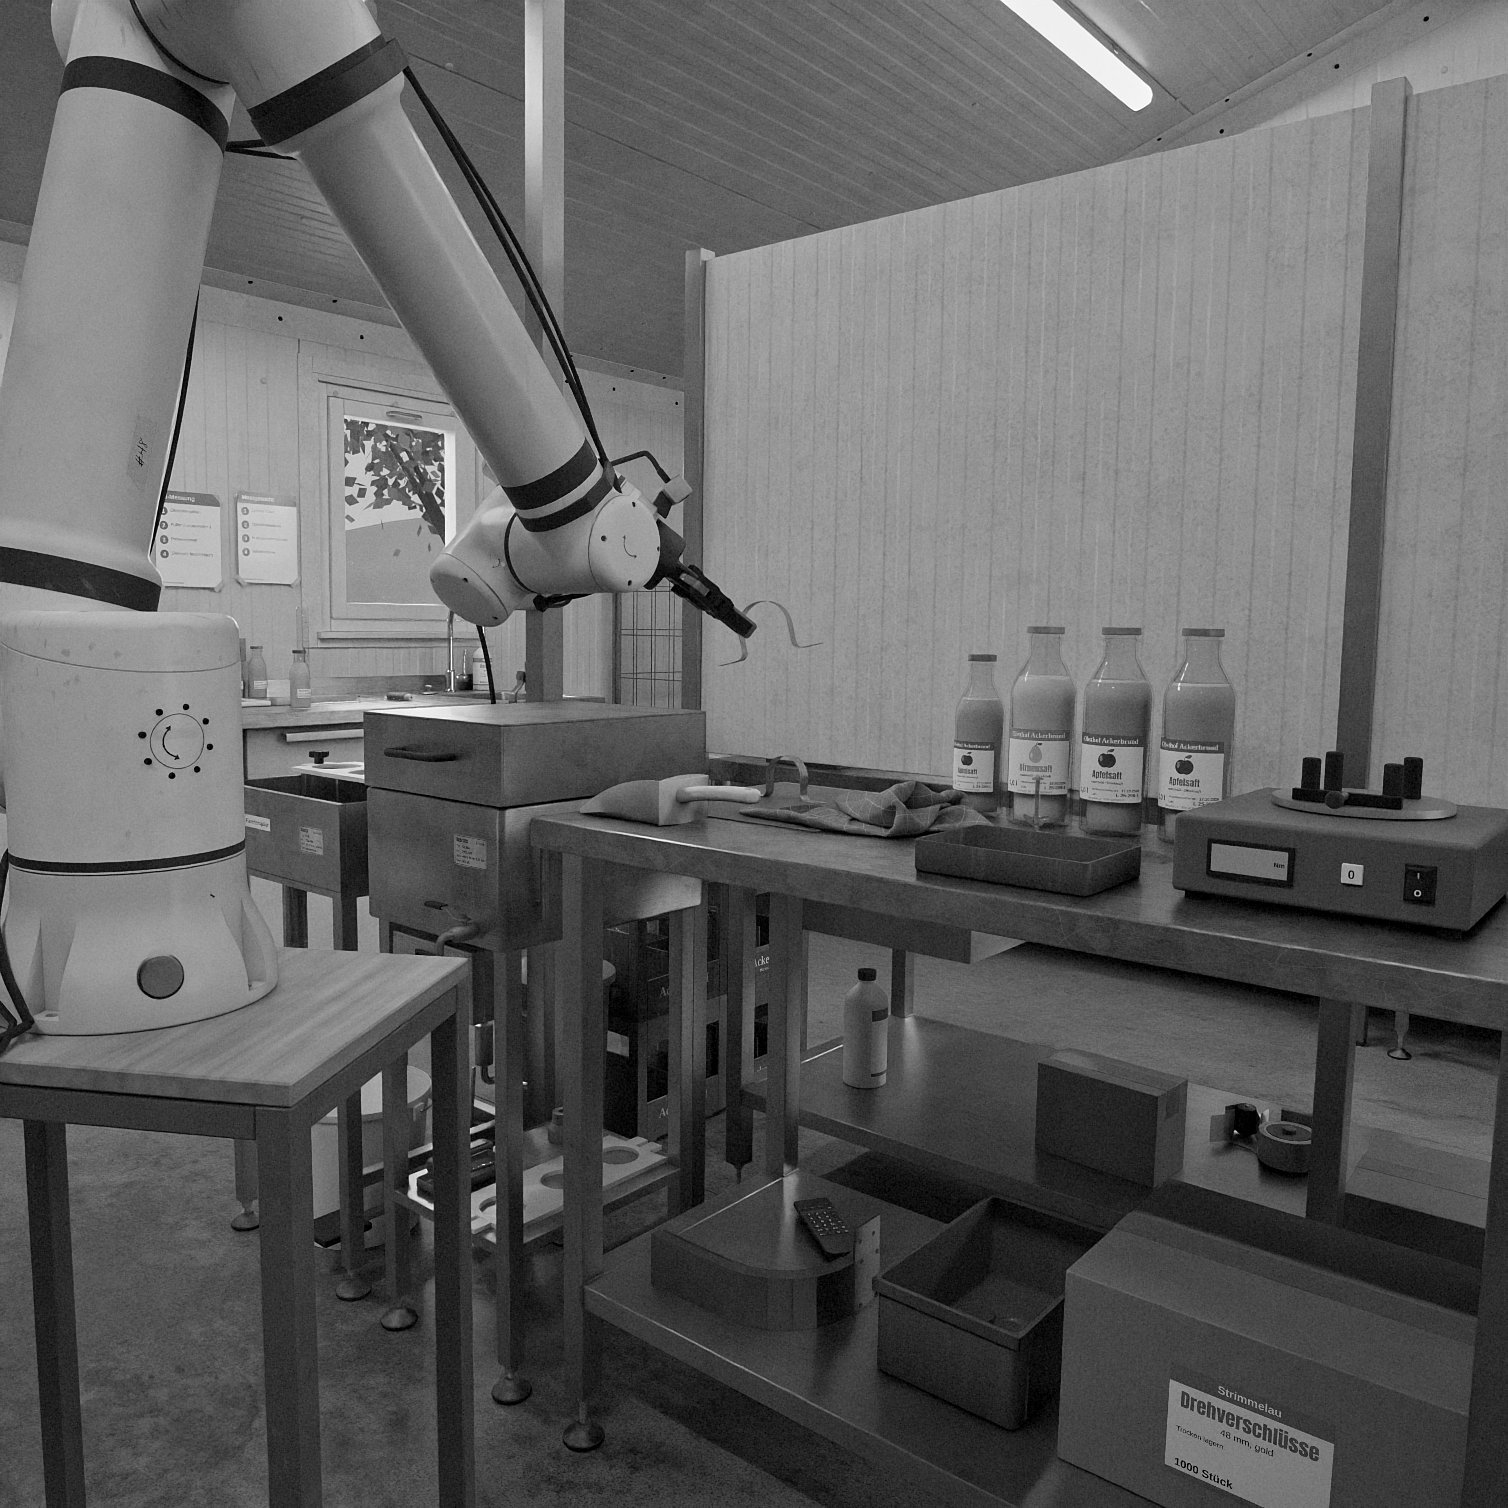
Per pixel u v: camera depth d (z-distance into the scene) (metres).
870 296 2.023
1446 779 1.526
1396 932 1.072
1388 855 1.071
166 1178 2.530
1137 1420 1.279
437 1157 1.019
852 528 2.077
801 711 2.173
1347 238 1.557
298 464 4.150
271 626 4.119
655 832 1.541
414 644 4.553
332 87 0.956
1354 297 1.556
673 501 1.420
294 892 2.242
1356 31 3.880
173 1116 0.755
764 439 2.186
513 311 1.131
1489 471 1.474
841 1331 1.584
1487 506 1.478
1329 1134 1.632
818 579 2.130
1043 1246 1.665
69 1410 1.109
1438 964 0.969
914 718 2.023
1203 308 1.679
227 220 3.561
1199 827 1.178
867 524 2.057
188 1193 2.466
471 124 3.385
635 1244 1.801
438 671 4.652
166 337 1.007
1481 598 1.488
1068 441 1.819
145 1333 1.975
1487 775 1.497
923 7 3.325
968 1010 3.739
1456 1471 1.084
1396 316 1.527
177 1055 0.783
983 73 3.680
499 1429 1.757
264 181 3.426
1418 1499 1.105
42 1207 1.083
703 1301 1.631
